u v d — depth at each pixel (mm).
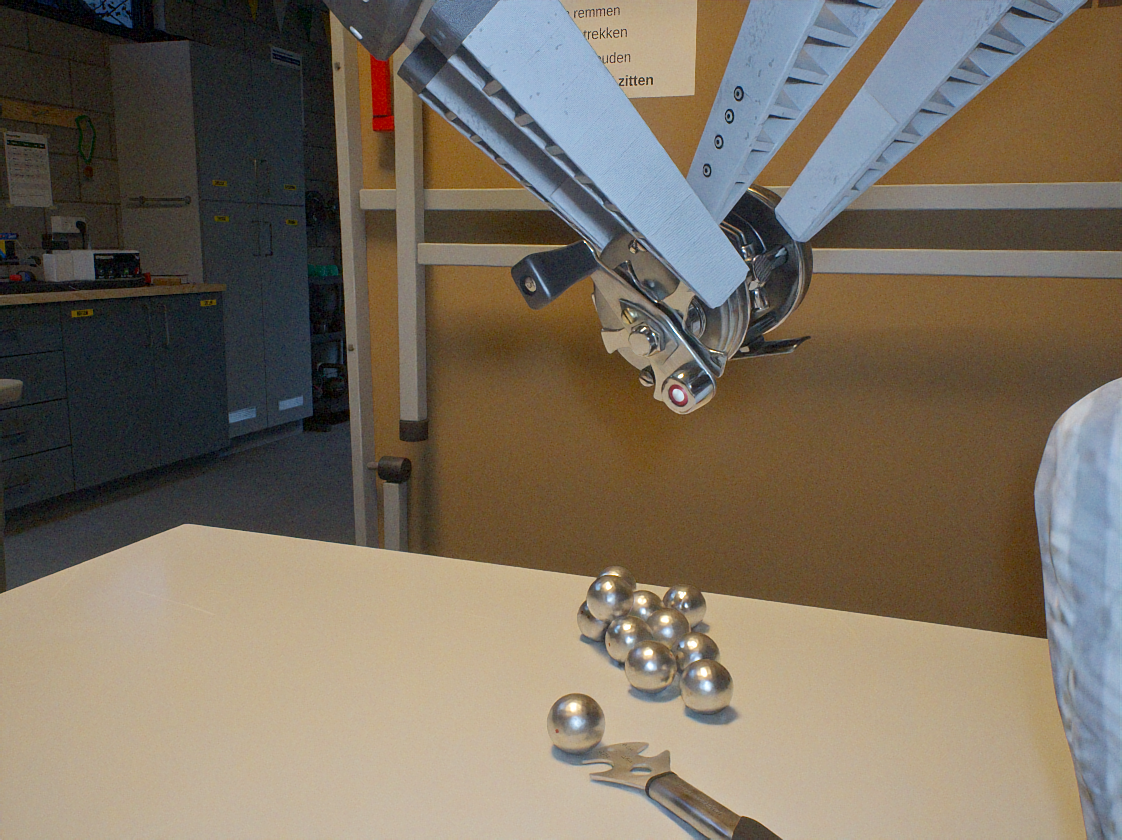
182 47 4378
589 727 704
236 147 4675
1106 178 1137
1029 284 1186
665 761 702
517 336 1434
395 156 1373
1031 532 1241
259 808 652
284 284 5094
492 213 1409
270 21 5562
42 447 3635
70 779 685
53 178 4287
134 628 945
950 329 1226
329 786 678
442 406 1501
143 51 4454
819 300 1274
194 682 832
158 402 4161
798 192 385
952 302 1219
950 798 673
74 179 4390
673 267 334
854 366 1276
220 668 859
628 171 312
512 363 1446
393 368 1518
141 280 4092
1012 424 1224
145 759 711
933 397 1249
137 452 4072
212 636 927
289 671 854
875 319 1255
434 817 643
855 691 829
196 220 4508
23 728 755
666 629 876
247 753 720
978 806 664
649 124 1306
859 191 375
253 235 4836
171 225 4561
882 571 1316
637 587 1067
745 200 410
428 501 1544
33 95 4168
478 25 275
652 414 1385
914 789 683
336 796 666
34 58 4161
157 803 657
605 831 630
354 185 1448
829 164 373
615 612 876
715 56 1259
